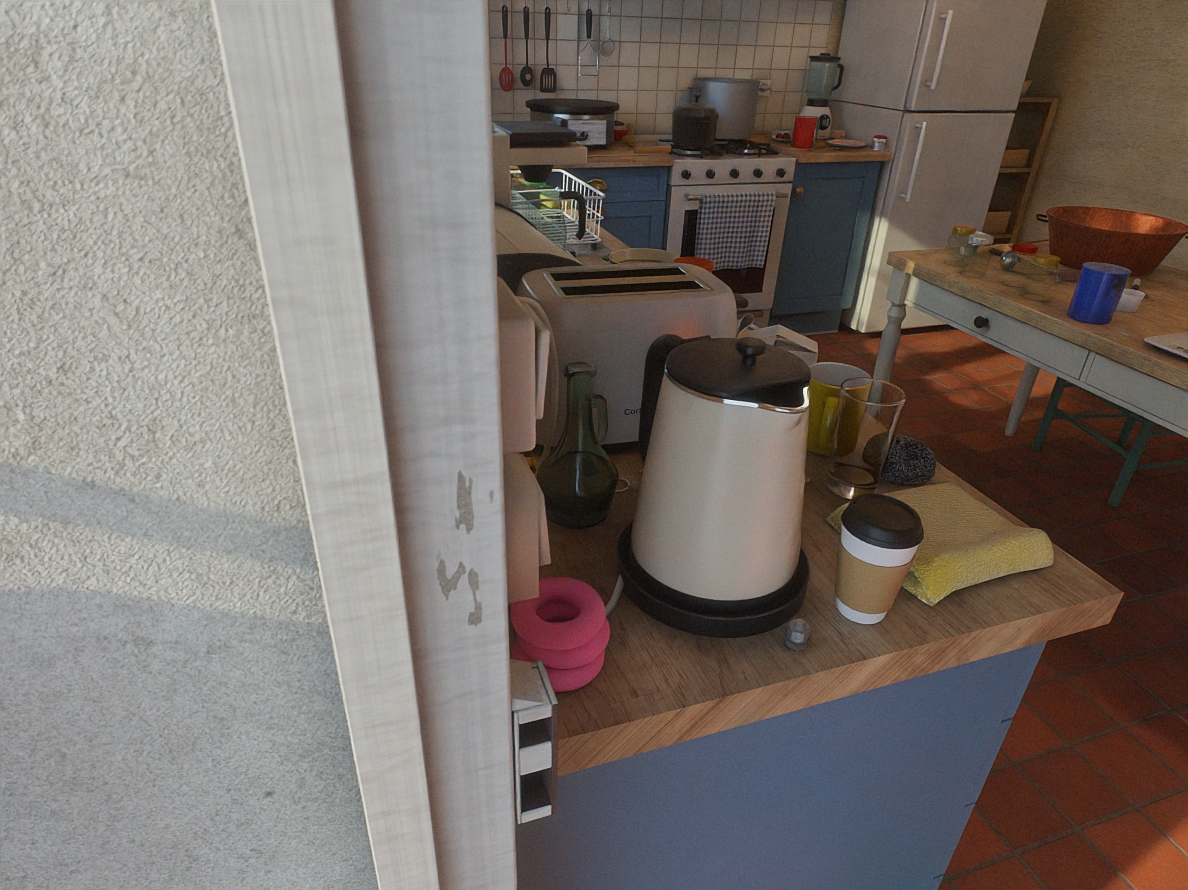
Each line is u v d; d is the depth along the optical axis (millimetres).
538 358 348
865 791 775
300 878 427
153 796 364
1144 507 2528
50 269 246
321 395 231
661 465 622
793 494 616
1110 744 1667
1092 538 2359
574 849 653
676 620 642
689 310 847
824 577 717
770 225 3317
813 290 3687
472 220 233
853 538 621
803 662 619
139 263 254
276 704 362
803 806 748
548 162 1361
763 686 595
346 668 286
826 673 614
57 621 305
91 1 218
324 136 198
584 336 827
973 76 3312
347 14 197
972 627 662
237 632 336
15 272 243
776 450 581
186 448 289
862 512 625
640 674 602
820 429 867
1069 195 3858
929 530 755
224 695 350
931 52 3191
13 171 231
